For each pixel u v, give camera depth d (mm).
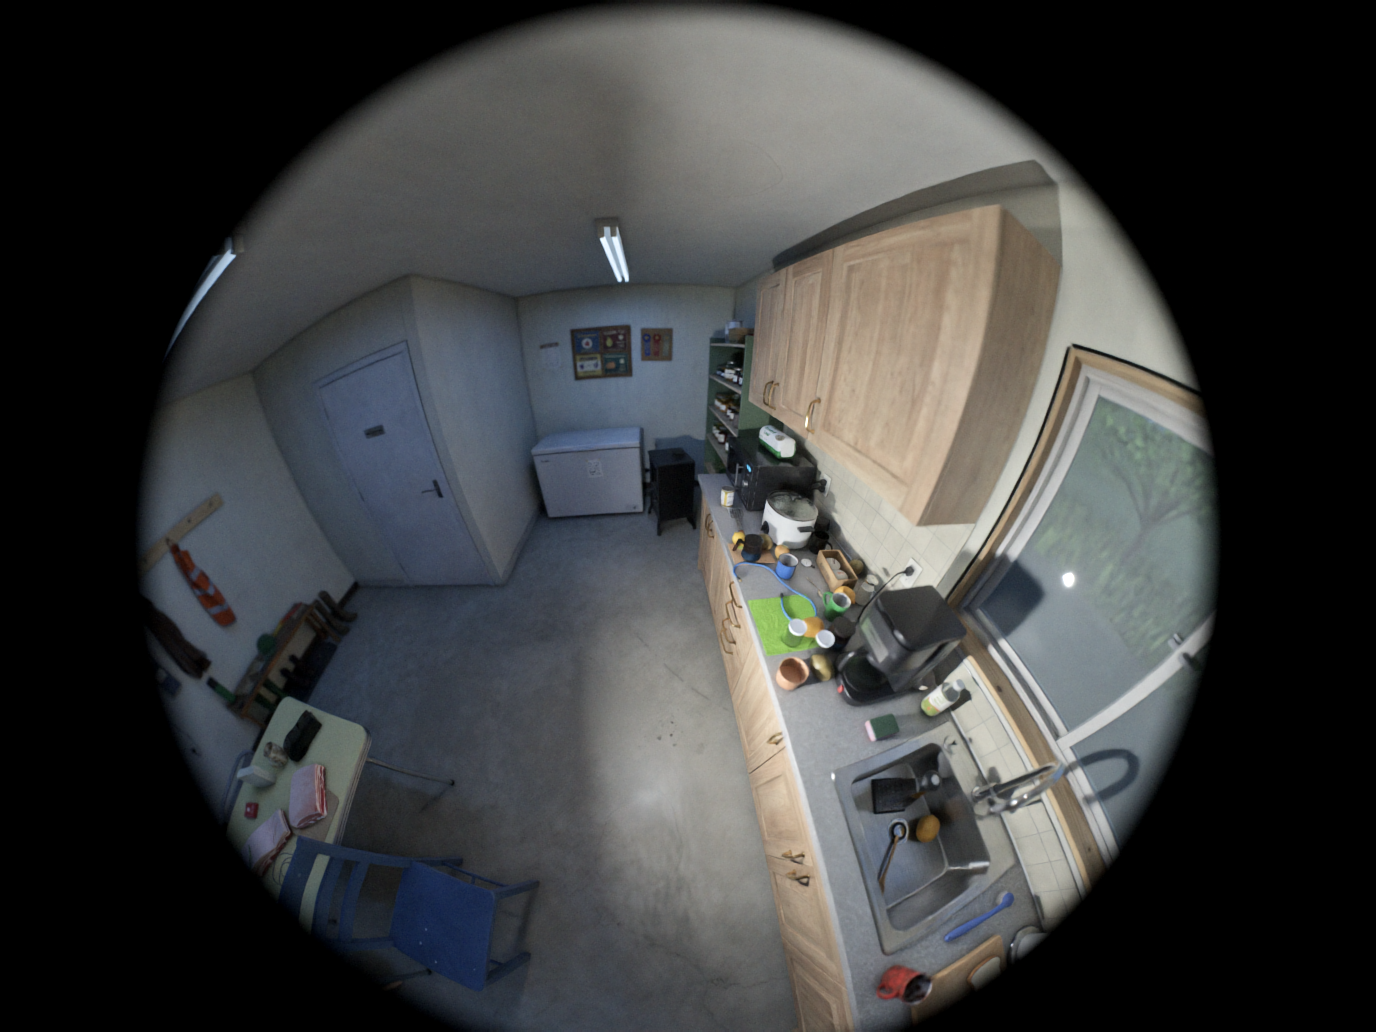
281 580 1217
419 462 1594
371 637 1723
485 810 990
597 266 1660
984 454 485
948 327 394
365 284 747
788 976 390
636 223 977
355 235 367
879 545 1097
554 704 1561
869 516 1153
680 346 2796
